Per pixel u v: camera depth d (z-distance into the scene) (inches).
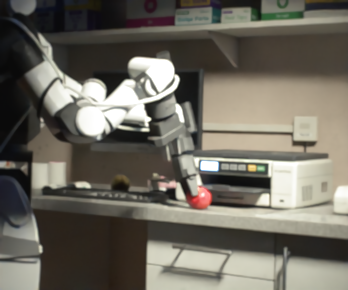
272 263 86.99
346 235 80.88
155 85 79.03
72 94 92.40
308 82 108.71
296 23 98.56
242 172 96.08
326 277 83.71
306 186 95.51
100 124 75.14
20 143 80.45
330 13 96.87
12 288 81.83
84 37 118.42
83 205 98.79
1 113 78.84
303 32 106.30
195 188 91.38
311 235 82.91
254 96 113.06
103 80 119.34
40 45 74.03
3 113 78.88
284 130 109.92
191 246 92.42
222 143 115.88
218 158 99.19
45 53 74.64
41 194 107.19
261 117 112.52
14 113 79.10
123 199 99.71
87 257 121.72
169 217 92.13
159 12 115.51
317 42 107.95
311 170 96.84
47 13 123.42
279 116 111.05
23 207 80.45
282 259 86.36
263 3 105.12
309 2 98.38
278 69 111.05
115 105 76.86
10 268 81.72
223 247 90.19
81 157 129.70
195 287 92.20
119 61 125.44
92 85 93.97
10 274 81.74
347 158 105.91
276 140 111.34
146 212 93.81
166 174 121.06
